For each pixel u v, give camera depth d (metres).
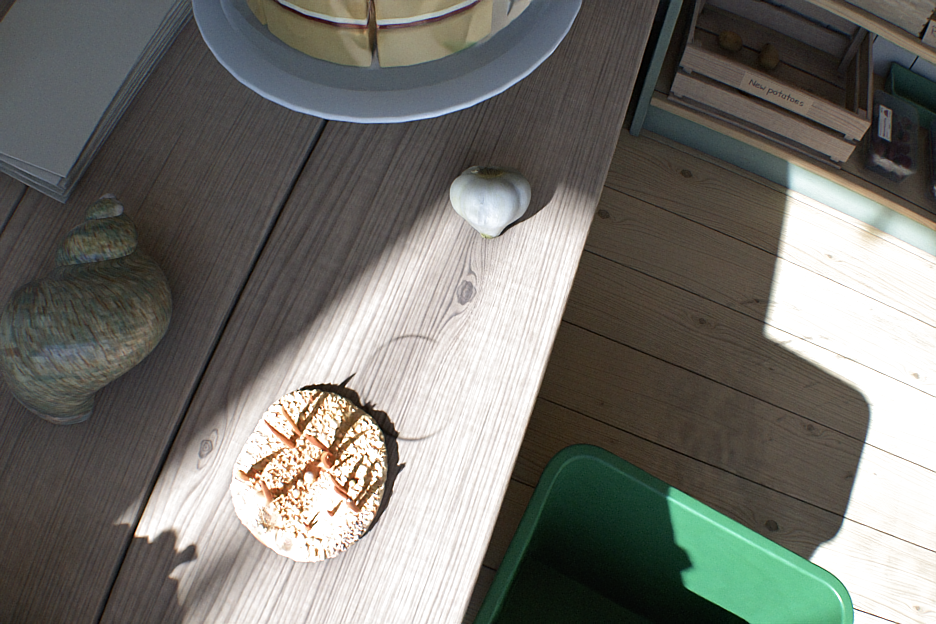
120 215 0.425
